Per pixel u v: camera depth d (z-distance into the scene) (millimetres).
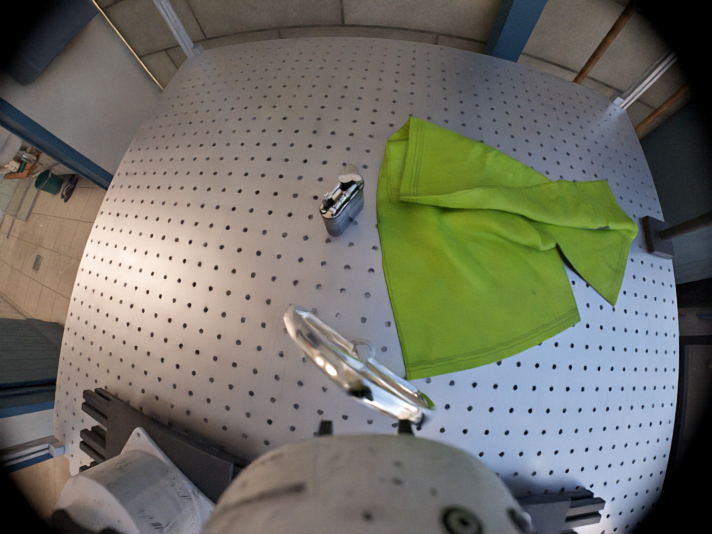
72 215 1436
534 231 223
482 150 254
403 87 321
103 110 654
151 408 236
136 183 321
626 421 182
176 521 139
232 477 186
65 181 1564
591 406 195
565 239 243
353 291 254
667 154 477
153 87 841
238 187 296
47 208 1516
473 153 253
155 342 256
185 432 229
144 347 255
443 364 226
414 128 271
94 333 265
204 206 295
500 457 196
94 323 269
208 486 179
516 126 292
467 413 213
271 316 254
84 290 284
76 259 1321
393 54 345
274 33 640
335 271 260
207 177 306
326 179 288
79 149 611
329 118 313
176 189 307
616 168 265
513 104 303
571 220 236
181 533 137
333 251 266
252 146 312
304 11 558
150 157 332
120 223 305
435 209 260
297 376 237
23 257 1418
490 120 296
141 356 253
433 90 316
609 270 229
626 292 221
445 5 470
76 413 237
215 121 334
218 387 239
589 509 140
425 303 243
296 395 232
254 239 277
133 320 265
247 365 243
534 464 188
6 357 582
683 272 622
